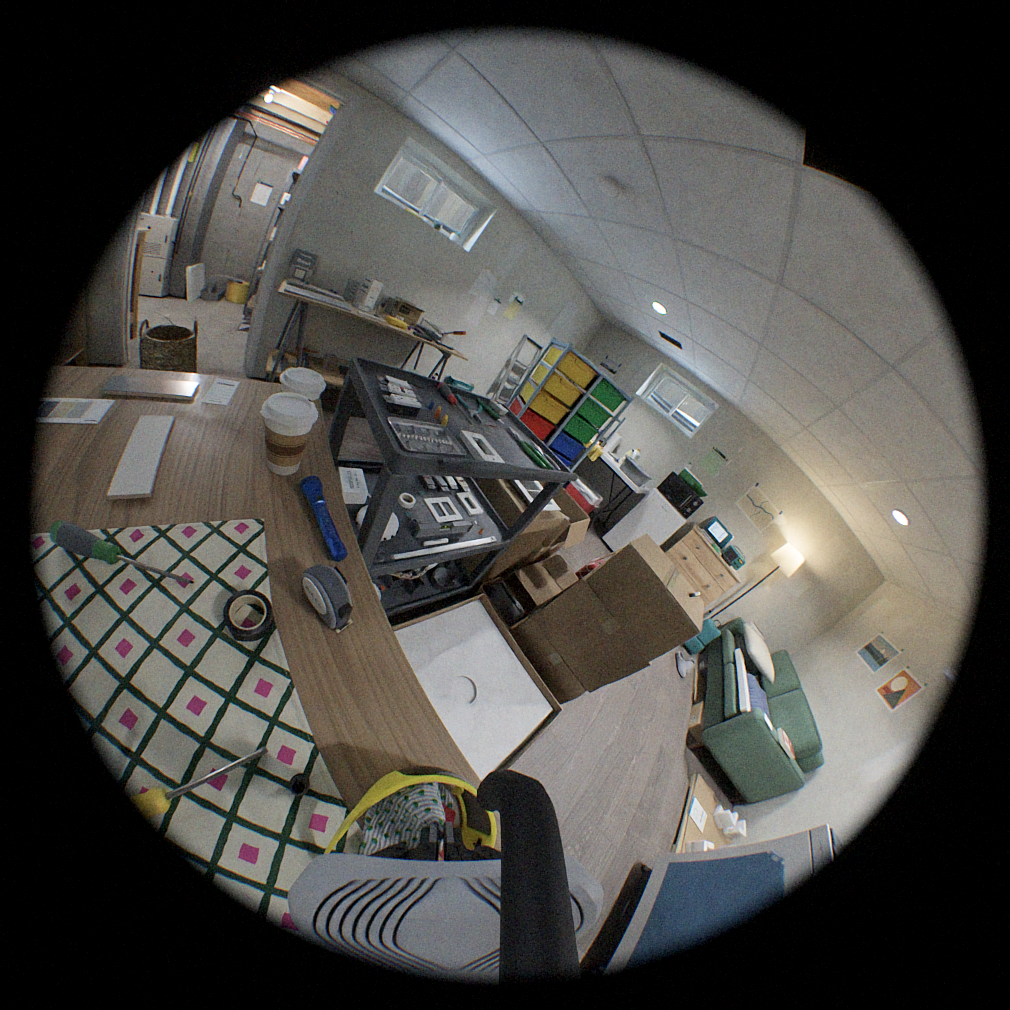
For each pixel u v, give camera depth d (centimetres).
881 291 25.7
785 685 139.7
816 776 64.9
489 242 169.6
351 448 162.7
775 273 61.0
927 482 44.3
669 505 240.3
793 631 188.2
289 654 21.8
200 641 15.9
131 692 7.9
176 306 125.7
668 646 72.8
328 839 10.9
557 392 190.8
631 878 49.6
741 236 58.5
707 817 80.3
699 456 260.5
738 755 99.4
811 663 151.1
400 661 29.2
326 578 25.0
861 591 140.4
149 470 19.4
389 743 21.3
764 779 83.5
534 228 171.9
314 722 18.6
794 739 90.6
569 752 94.9
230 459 31.2
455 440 56.8
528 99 42.0
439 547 80.3
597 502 285.2
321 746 17.3
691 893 28.7
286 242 95.1
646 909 30.7
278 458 33.9
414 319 176.6
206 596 18.9
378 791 14.4
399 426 48.7
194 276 134.9
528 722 84.9
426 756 22.1
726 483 242.6
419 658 83.2
